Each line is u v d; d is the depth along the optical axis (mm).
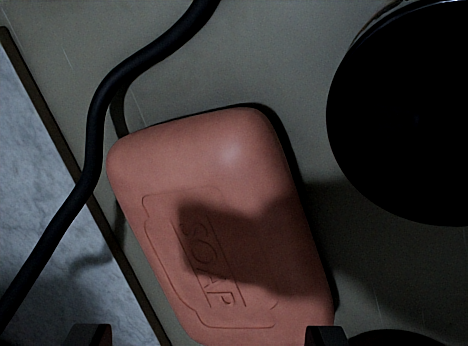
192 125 144
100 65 170
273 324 163
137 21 156
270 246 147
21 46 178
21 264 234
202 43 151
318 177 159
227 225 147
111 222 207
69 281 226
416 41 92
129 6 154
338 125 106
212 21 147
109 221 207
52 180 197
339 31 134
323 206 164
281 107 152
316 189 162
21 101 182
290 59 143
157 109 170
